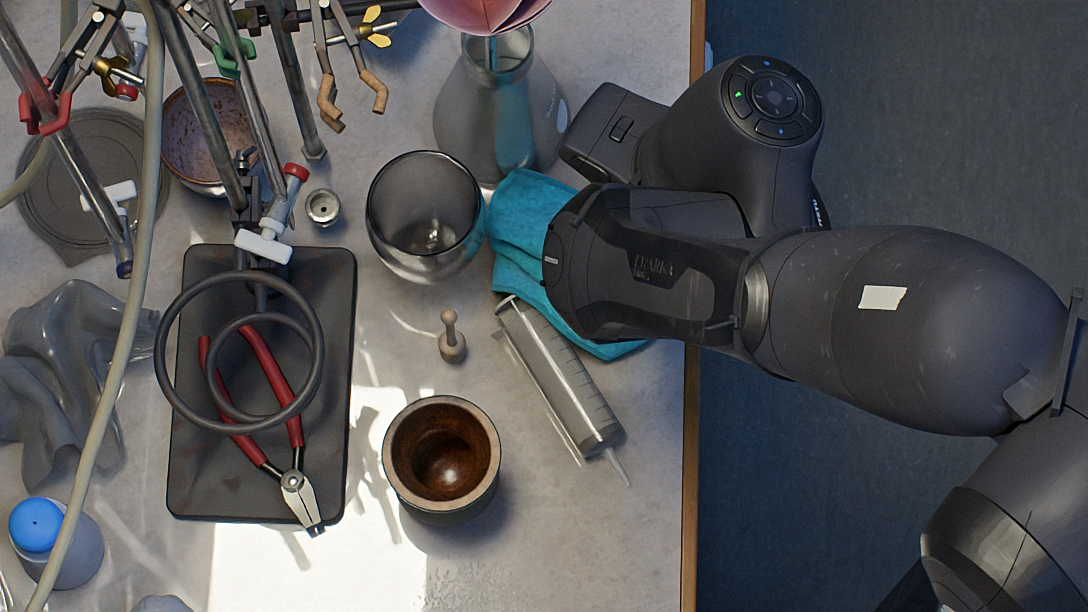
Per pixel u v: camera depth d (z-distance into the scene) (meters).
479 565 1.884
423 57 1.995
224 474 1.891
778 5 2.872
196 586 1.881
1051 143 2.824
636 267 1.543
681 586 1.878
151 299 1.942
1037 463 1.286
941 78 2.846
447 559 1.885
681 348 1.929
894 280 1.359
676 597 1.876
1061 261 2.786
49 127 1.389
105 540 1.891
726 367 2.756
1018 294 1.321
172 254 1.952
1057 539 1.267
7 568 1.886
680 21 2.002
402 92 1.987
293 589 1.880
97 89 1.990
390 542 1.889
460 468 1.892
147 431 1.914
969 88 2.843
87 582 1.882
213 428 1.717
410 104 1.985
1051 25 2.863
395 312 1.938
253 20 1.676
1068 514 1.269
